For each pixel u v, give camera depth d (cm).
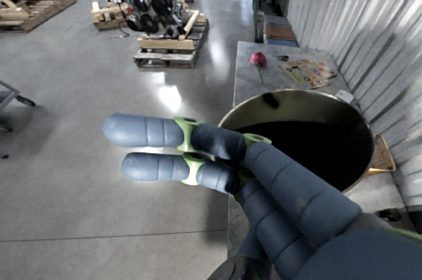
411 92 47.8
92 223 104.5
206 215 119.7
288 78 73.4
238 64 73.5
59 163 120.4
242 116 21.8
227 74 207.2
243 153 6.6
